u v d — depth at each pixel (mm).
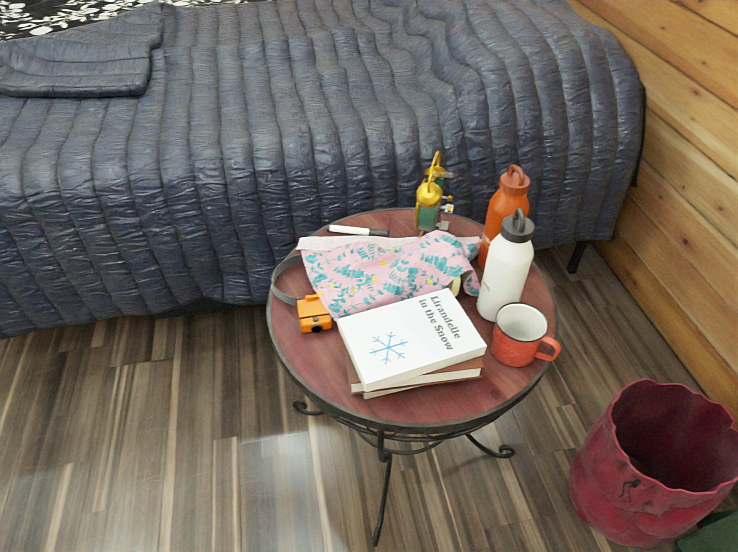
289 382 1523
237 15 1836
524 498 1285
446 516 1254
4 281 1239
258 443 1387
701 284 1452
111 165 1156
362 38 1614
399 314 868
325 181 1233
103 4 2007
